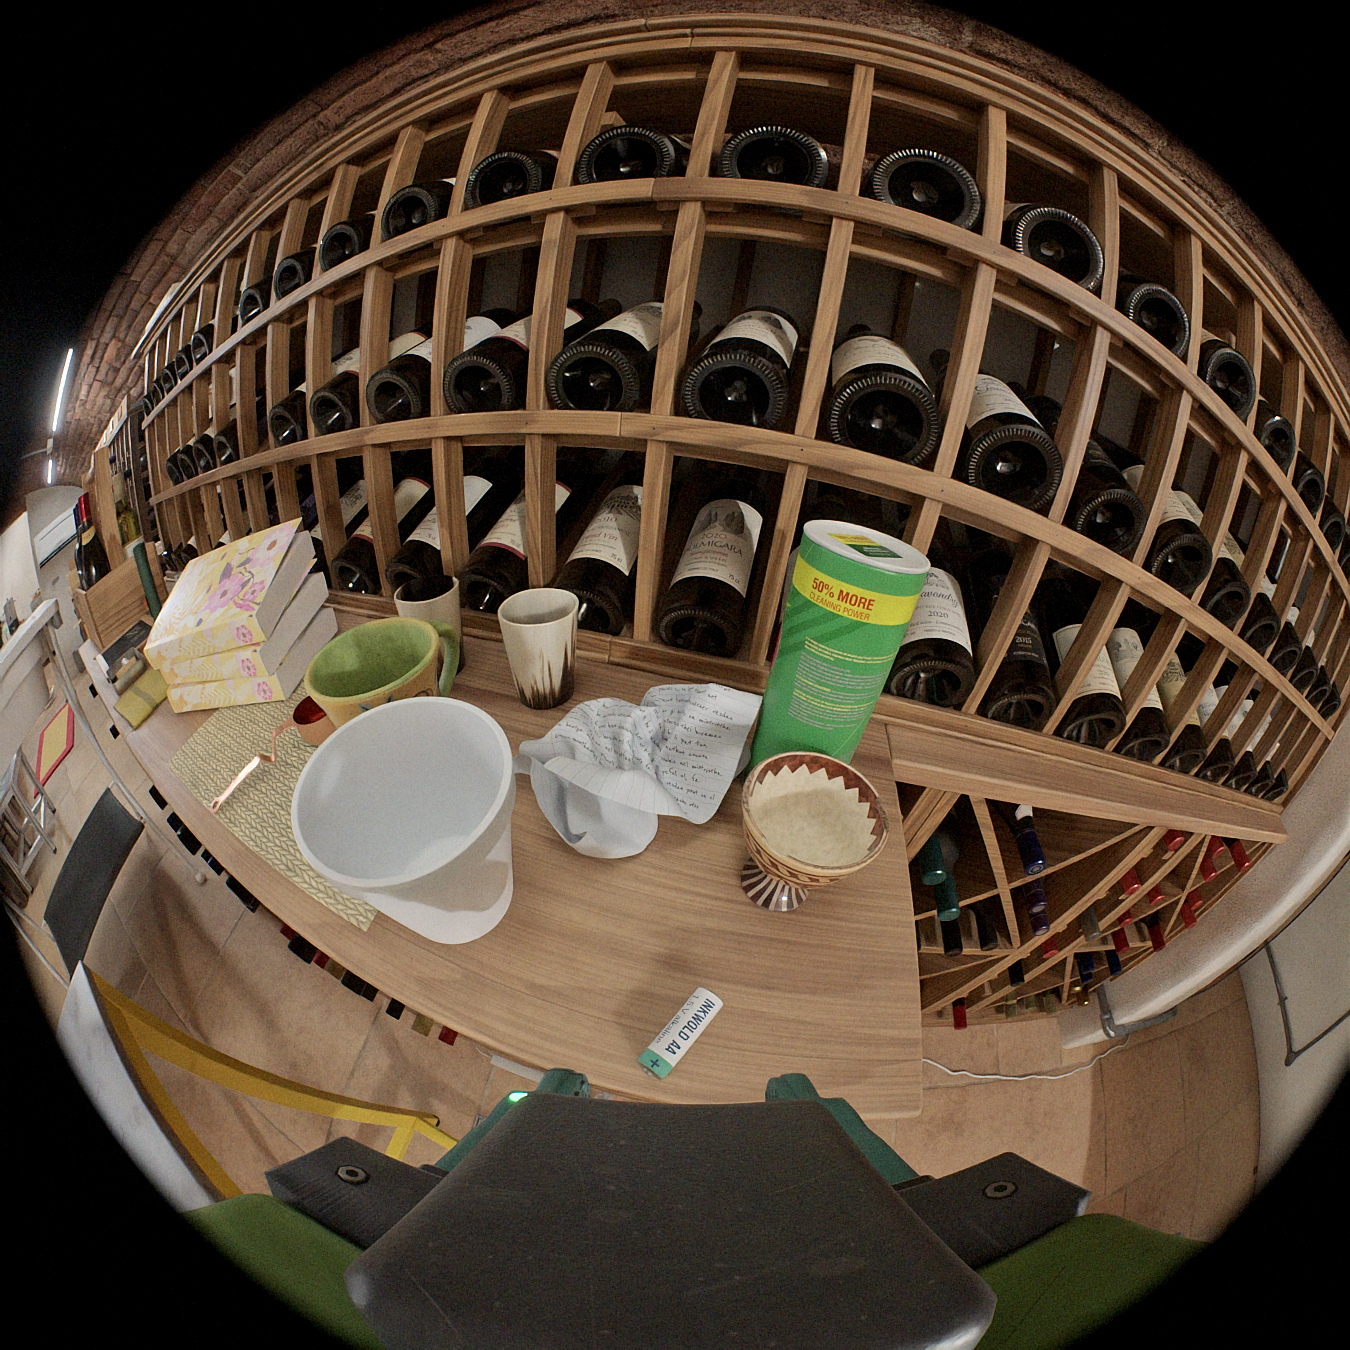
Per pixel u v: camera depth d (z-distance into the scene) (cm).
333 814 15.8
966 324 19.9
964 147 12.6
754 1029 18.2
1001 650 33.9
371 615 41.5
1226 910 42.6
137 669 24.6
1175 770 36.7
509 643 30.1
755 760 28.3
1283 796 32.7
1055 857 45.3
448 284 21.4
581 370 26.7
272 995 59.1
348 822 16.8
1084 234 10.3
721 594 35.9
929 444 25.2
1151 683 31.4
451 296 22.6
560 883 23.1
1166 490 21.1
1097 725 36.6
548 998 17.9
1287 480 12.2
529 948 19.8
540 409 28.5
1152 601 29.4
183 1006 38.8
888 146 17.1
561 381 26.3
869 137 16.4
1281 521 15.5
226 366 23.5
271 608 25.8
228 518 37.3
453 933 17.5
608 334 24.4
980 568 43.0
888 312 40.9
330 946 16.3
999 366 41.2
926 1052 80.7
